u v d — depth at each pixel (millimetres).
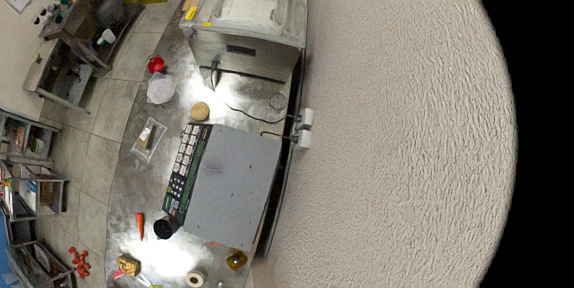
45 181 1191
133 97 1706
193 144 741
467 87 83
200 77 949
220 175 655
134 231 834
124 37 1853
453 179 107
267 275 726
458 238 68
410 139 210
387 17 260
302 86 1063
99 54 1640
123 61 1788
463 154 94
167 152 893
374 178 293
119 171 887
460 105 101
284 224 818
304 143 746
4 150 1581
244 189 645
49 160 1563
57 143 1676
